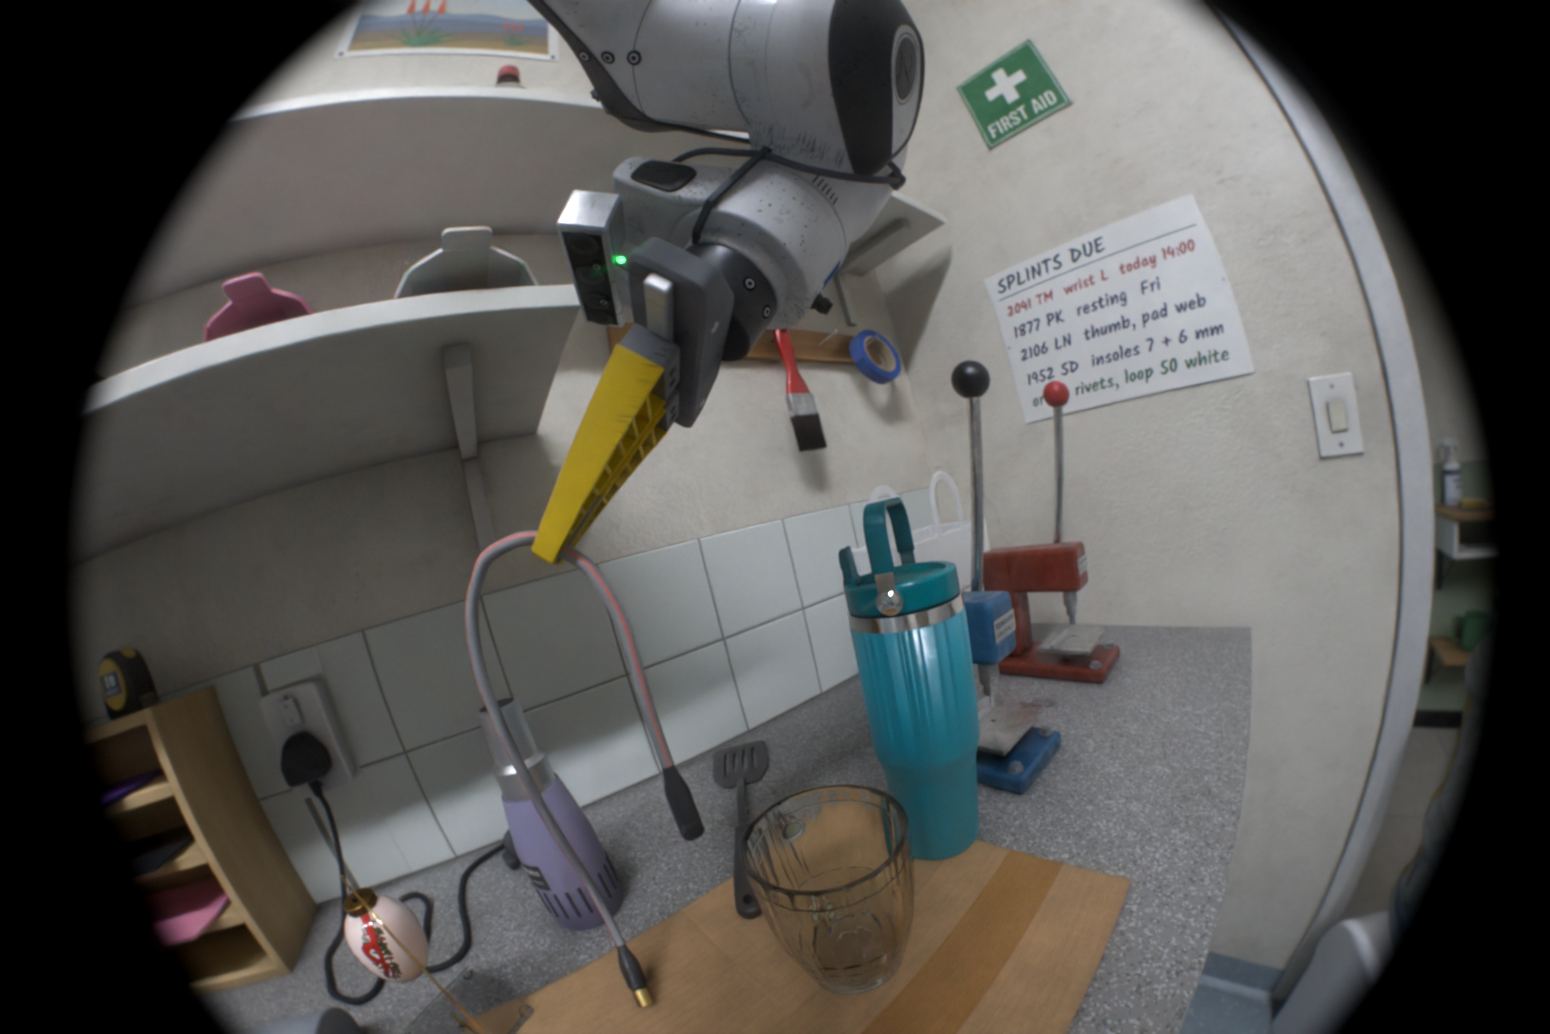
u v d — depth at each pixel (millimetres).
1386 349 239
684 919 317
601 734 555
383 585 409
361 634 390
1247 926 496
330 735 335
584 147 369
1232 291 403
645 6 111
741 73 131
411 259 401
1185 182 382
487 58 394
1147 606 657
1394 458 275
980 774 414
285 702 302
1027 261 644
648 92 152
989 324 754
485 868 410
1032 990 185
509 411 415
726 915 317
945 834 319
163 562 234
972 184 658
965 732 307
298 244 285
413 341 227
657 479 615
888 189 220
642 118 174
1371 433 297
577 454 176
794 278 200
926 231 713
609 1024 214
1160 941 179
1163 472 585
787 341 687
